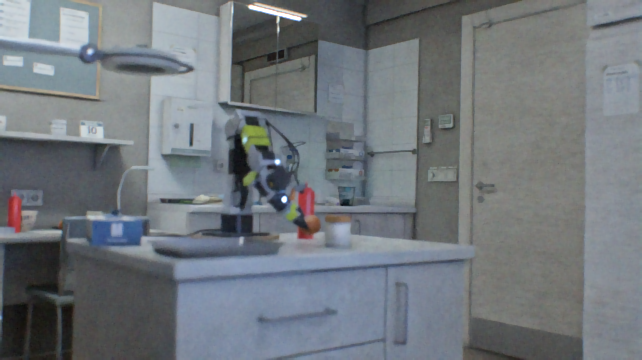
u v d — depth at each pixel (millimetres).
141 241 1781
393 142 4519
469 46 4016
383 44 4647
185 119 3667
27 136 3037
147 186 3642
